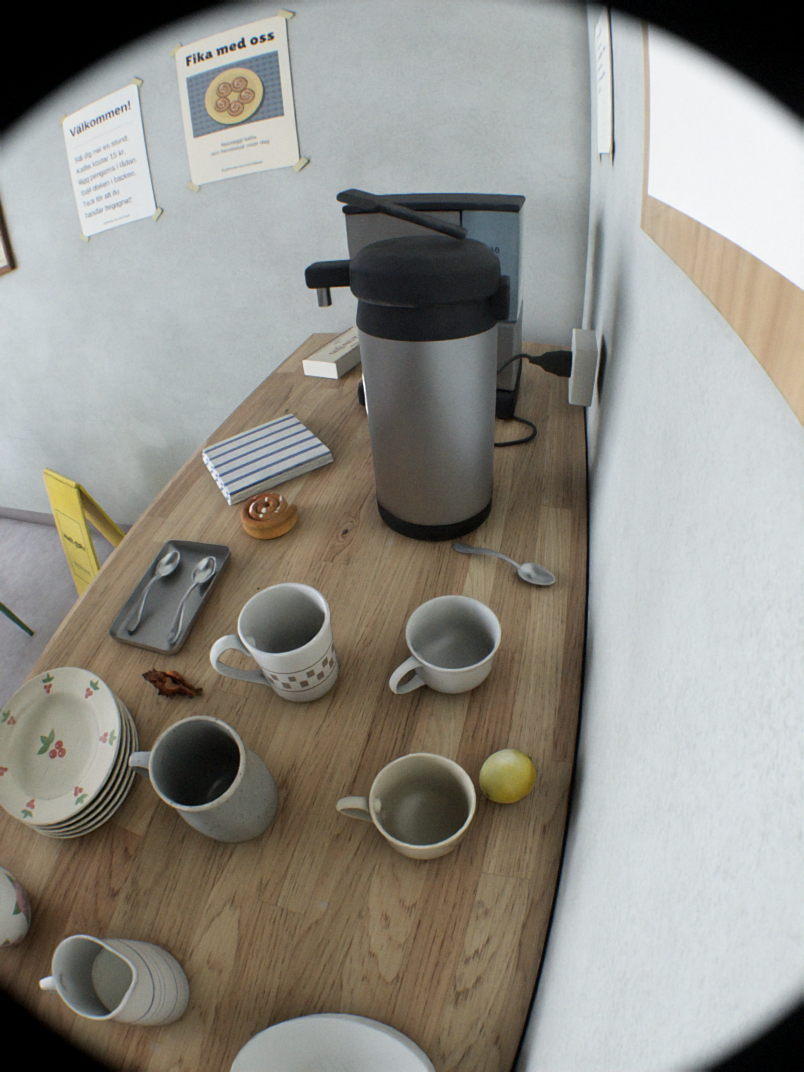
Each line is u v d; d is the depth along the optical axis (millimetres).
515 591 576
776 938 73
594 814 310
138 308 1256
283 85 750
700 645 188
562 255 947
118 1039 240
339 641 542
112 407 1557
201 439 1576
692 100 126
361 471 748
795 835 85
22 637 1713
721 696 155
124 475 1794
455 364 475
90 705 431
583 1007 180
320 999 292
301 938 331
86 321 1313
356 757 449
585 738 417
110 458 1745
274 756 452
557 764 431
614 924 193
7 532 2216
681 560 232
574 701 475
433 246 431
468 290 423
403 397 503
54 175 931
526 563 592
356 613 567
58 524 1569
